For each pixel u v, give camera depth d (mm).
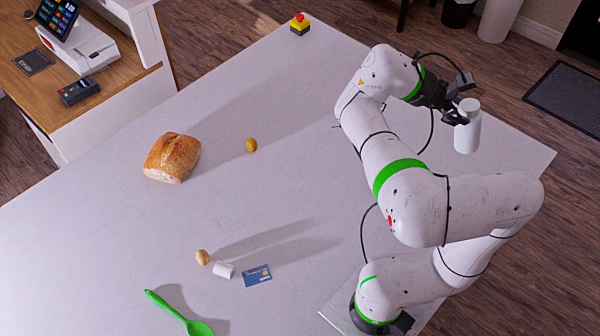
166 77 2184
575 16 3074
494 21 3207
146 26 1941
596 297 2214
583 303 2196
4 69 2075
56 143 1929
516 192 847
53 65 2090
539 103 2983
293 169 1695
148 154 1643
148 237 1529
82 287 1426
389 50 1117
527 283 2257
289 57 2068
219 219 1570
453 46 3332
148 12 1910
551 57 3260
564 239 2401
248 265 1469
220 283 1433
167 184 1657
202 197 1623
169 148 1624
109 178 1673
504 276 2280
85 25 2110
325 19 3525
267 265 1468
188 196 1626
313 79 1982
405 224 826
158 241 1520
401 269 1177
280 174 1682
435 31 3436
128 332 1344
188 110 1874
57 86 2008
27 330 1347
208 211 1589
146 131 1807
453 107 1251
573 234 2418
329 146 1760
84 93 1939
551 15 3179
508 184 854
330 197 1622
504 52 3292
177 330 1347
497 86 3084
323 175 1679
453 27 3440
